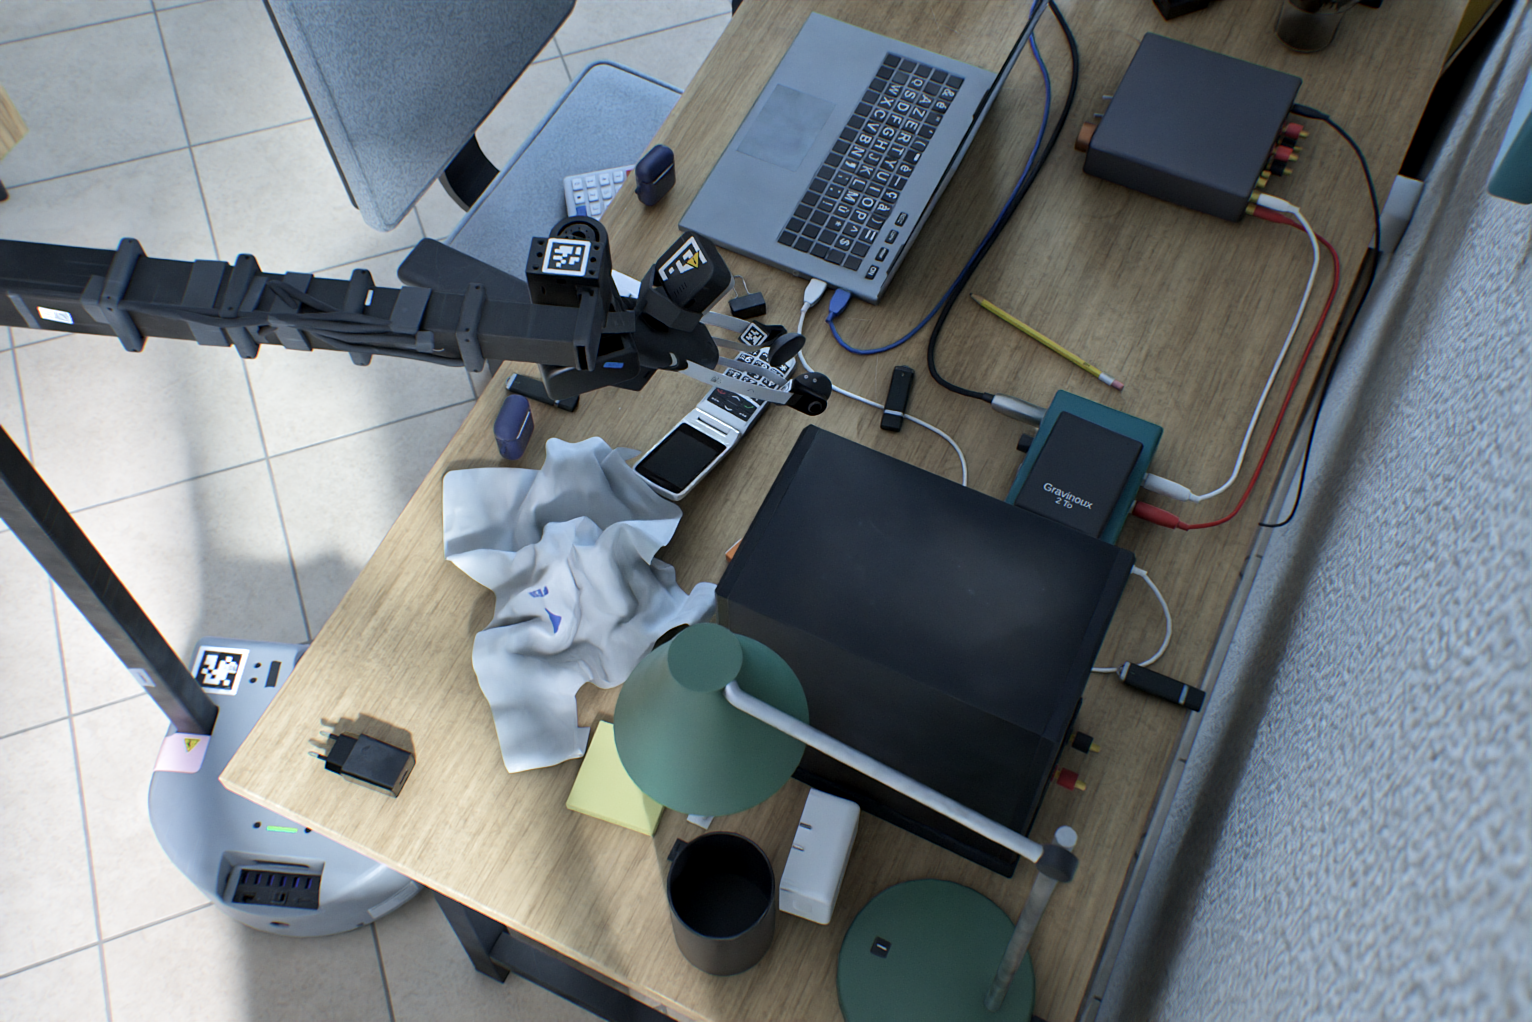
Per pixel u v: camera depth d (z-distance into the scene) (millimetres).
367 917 2009
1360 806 830
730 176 1673
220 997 2016
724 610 1154
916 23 1794
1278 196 1666
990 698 1096
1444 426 1084
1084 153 1699
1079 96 1737
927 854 1330
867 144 1691
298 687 1411
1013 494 1444
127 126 2715
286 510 2353
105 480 2381
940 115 1709
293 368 2476
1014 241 1643
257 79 2766
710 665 953
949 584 1139
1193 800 1760
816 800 1283
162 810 1964
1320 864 875
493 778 1367
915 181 1666
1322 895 836
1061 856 918
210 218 2620
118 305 1151
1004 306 1604
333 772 1372
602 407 1550
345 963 2032
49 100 2742
